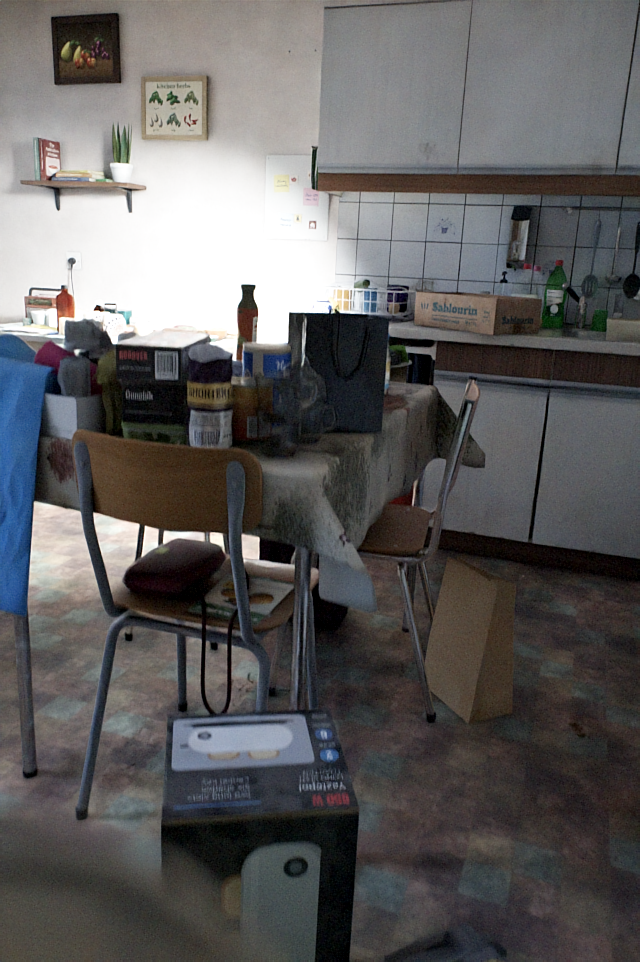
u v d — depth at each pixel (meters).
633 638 2.497
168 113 3.654
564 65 2.813
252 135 3.567
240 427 1.426
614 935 1.382
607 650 2.410
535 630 2.520
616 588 2.884
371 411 1.603
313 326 1.511
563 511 2.936
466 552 3.152
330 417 1.576
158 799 1.667
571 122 2.848
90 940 0.068
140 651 2.274
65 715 1.949
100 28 3.663
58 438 1.457
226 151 3.625
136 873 0.071
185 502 1.321
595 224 3.149
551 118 2.866
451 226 3.377
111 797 1.666
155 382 1.385
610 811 1.695
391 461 1.802
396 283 3.513
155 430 1.413
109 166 3.836
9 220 4.096
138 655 2.251
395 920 1.390
